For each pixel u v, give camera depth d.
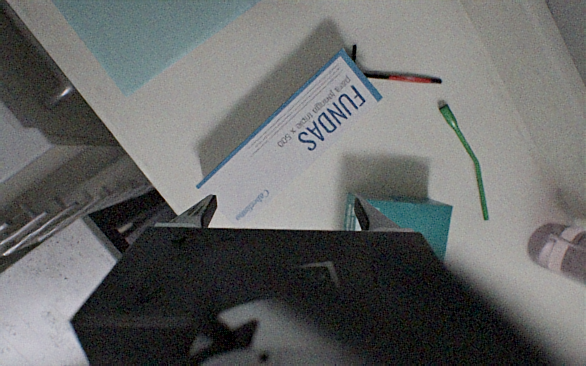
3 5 0.364
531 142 0.376
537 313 0.414
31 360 0.343
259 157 0.308
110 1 0.316
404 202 0.321
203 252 0.119
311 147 0.310
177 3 0.321
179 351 0.095
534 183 0.385
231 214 0.315
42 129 0.345
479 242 0.391
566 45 0.305
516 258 0.399
